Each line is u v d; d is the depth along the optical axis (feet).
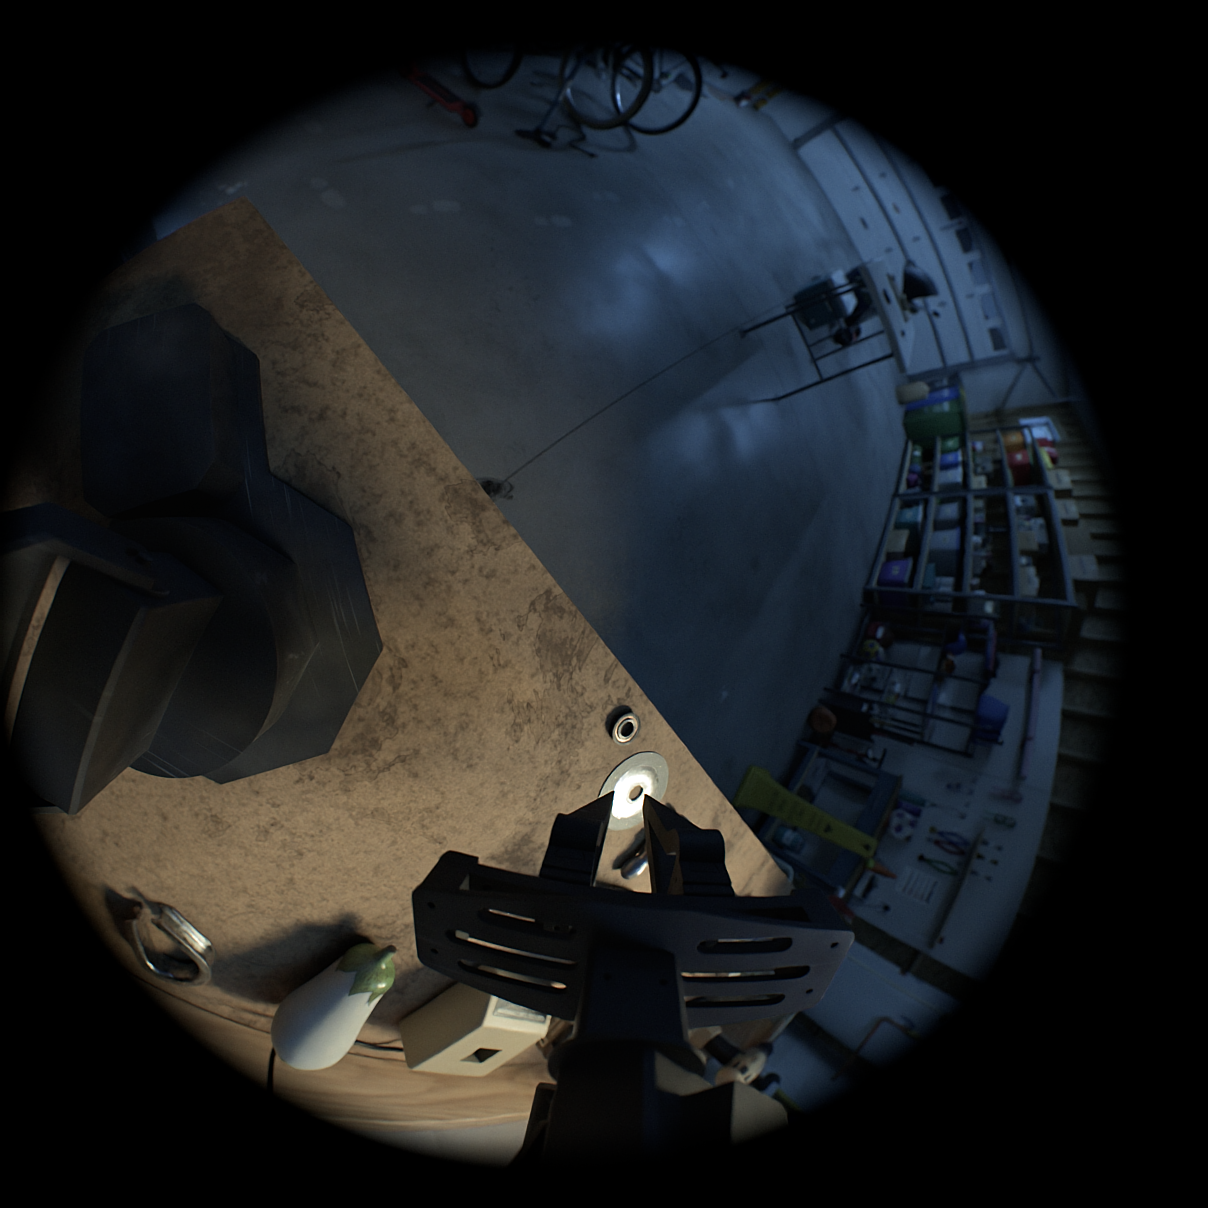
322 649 0.651
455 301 3.278
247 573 0.398
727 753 6.339
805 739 8.251
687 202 4.914
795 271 7.124
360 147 2.249
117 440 0.318
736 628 6.028
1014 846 3.408
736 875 1.655
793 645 7.225
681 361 4.954
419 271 3.023
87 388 0.265
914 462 11.956
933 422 11.582
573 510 4.251
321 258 2.490
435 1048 0.641
